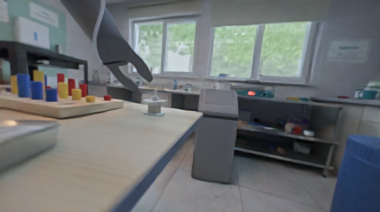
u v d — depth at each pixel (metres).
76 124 0.224
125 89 2.290
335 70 1.539
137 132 0.212
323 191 1.043
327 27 1.501
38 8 1.694
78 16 0.213
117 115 0.309
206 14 1.923
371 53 1.433
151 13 2.173
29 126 0.141
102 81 2.673
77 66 1.312
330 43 1.529
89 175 0.107
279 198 0.932
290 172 1.267
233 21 1.806
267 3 1.668
